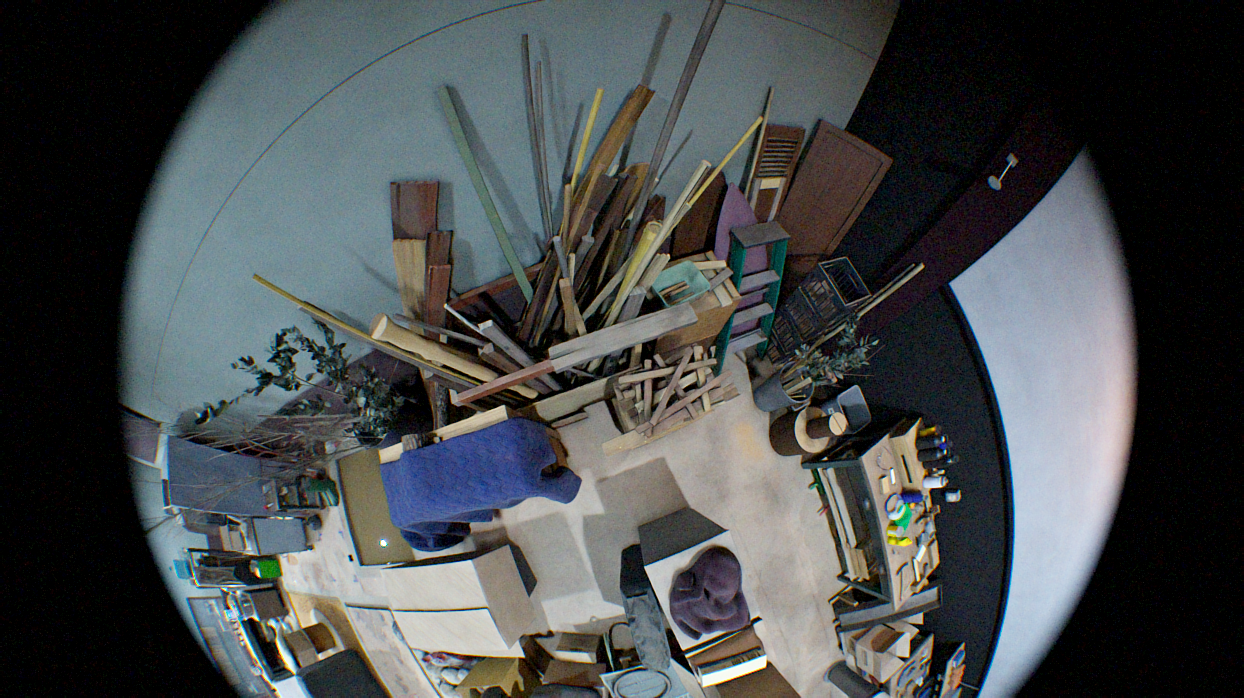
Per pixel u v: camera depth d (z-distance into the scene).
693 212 1.540
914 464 1.231
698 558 1.191
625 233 1.167
